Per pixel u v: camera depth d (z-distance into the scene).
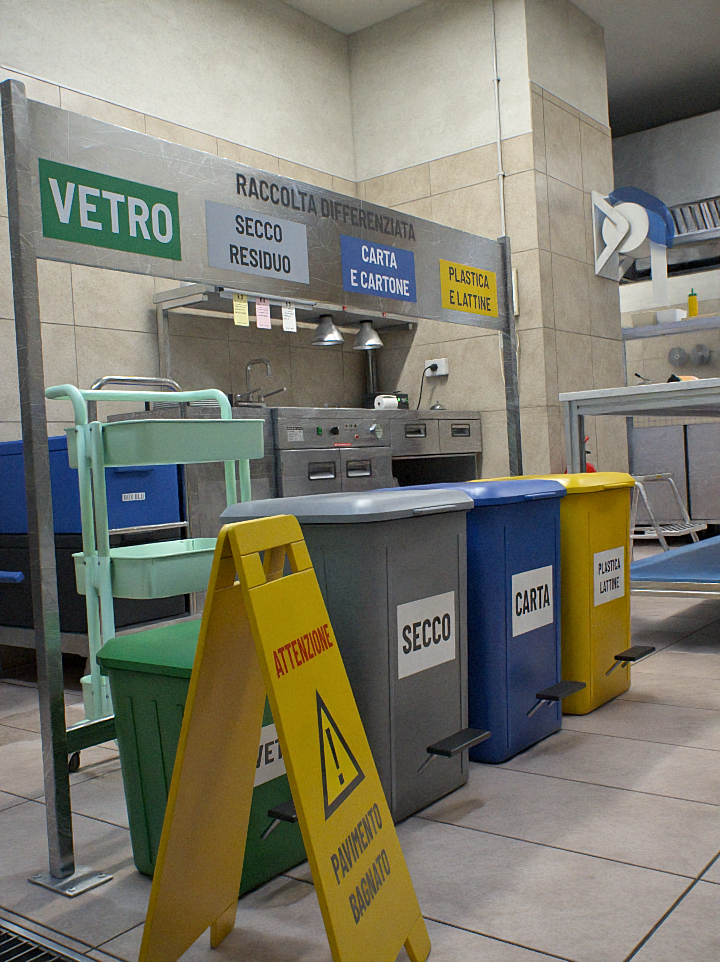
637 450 6.252
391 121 4.914
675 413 3.896
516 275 4.492
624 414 3.470
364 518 1.610
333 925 1.016
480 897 1.399
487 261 2.715
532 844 1.579
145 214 1.730
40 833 1.755
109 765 2.148
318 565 1.679
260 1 4.532
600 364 4.946
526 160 4.446
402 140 4.878
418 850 1.581
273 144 4.570
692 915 1.309
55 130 1.585
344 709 1.213
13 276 1.530
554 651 2.178
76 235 1.610
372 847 1.170
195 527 3.189
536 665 2.108
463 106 4.648
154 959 1.104
